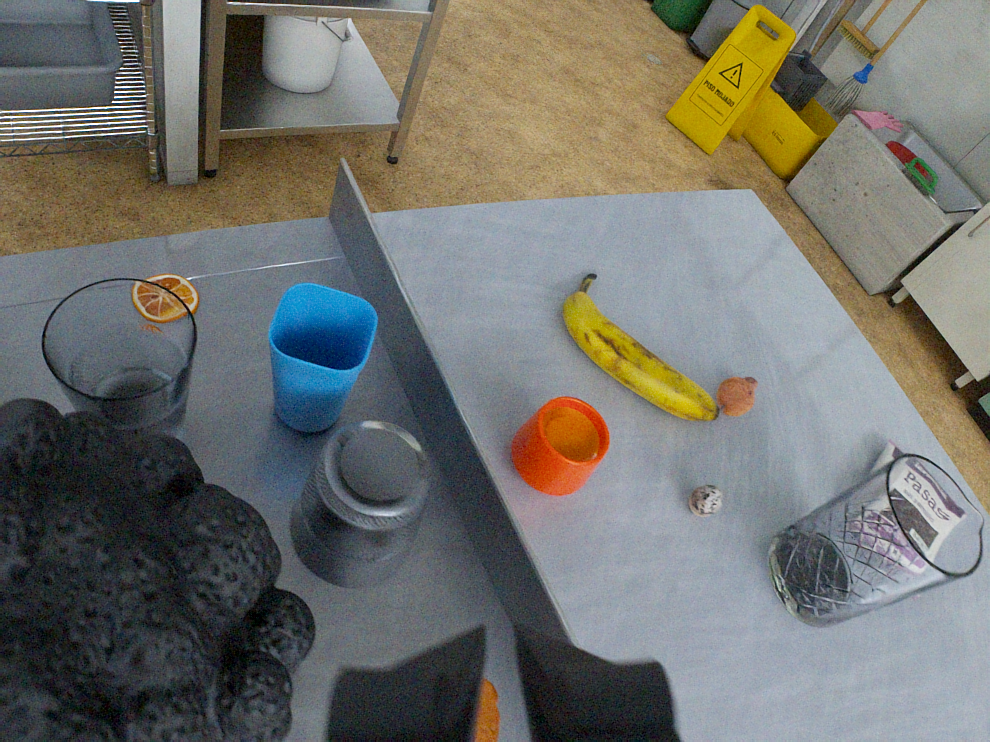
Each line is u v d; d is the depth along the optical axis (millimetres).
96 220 1559
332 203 589
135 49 1755
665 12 3458
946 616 608
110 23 1544
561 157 2379
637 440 590
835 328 803
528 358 598
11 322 445
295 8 1457
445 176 2097
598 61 2925
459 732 153
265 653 272
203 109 1603
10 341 437
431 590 454
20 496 209
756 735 474
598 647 472
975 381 2624
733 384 635
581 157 2425
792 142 2804
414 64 1767
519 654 179
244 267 543
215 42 1433
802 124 2736
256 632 306
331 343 475
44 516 217
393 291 510
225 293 524
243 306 523
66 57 1600
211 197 1725
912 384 2421
